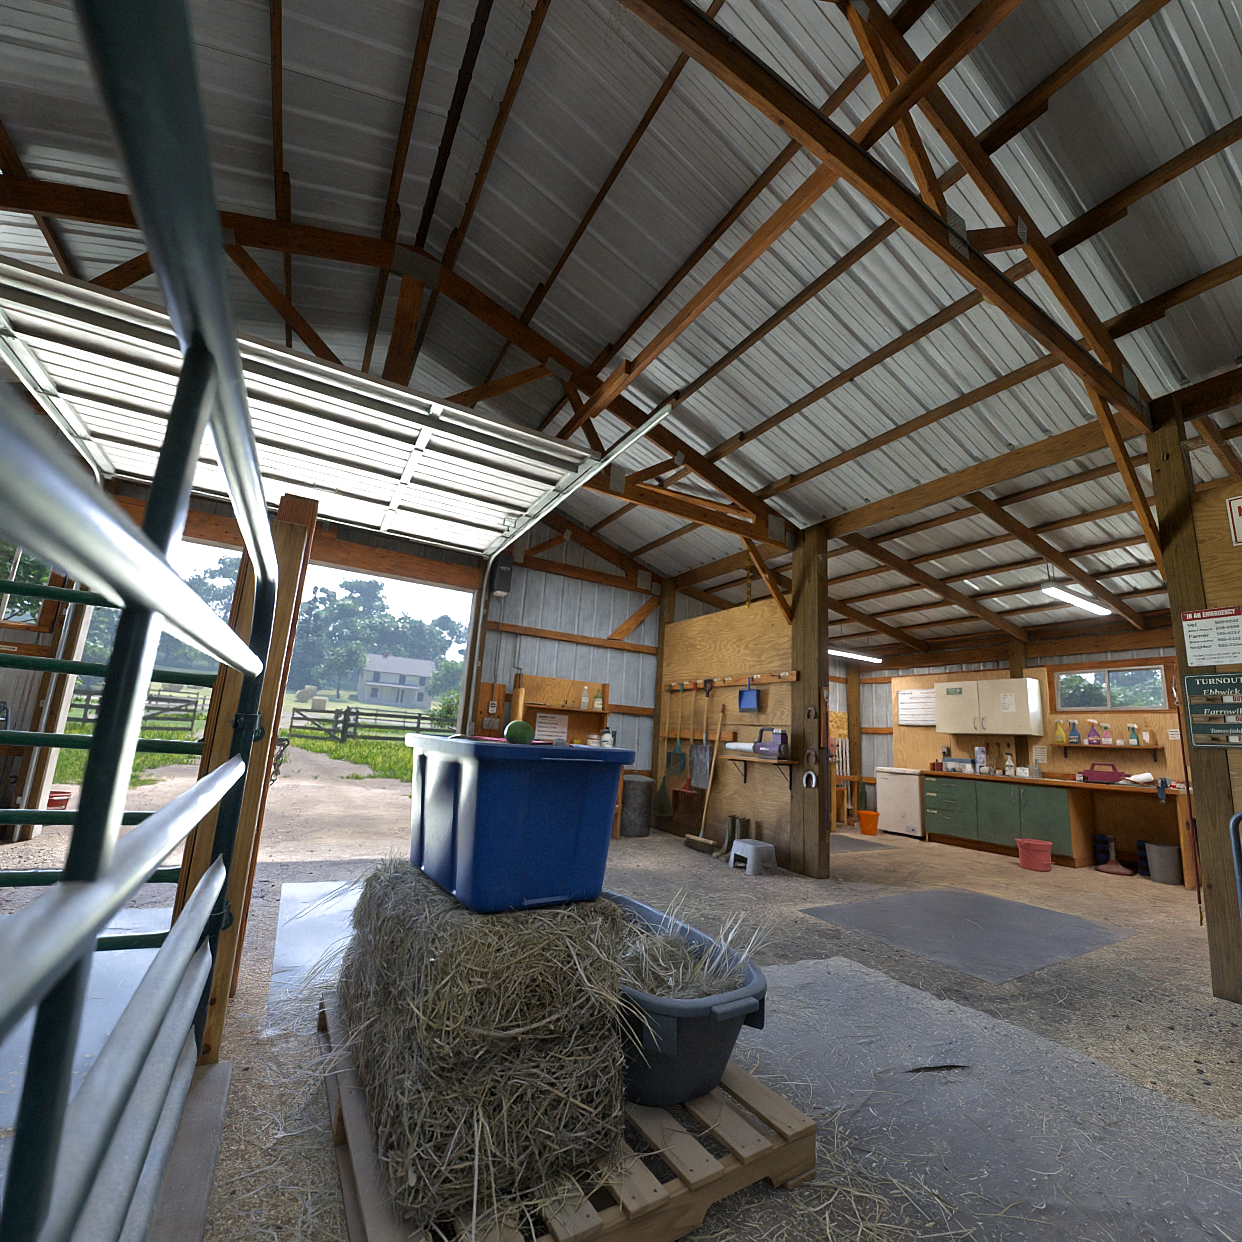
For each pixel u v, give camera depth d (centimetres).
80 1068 147.4
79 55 229.7
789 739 486.2
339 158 306.1
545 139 291.4
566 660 634.2
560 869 141.5
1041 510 438.3
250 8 227.3
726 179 281.9
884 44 197.7
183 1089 114.0
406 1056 112.6
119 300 237.4
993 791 605.7
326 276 389.6
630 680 673.3
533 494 425.3
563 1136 111.4
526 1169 112.1
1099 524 439.7
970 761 664.2
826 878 442.1
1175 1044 198.4
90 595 199.6
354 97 274.1
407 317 358.2
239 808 146.7
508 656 600.1
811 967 259.8
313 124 282.8
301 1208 111.3
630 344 401.3
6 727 370.6
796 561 511.2
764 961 264.5
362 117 285.0
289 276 370.8
